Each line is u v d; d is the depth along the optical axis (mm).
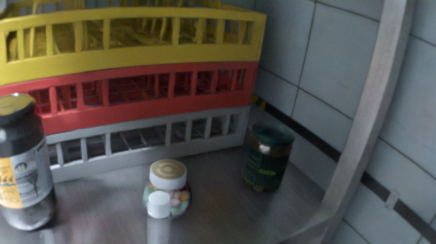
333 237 635
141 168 598
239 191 570
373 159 512
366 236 550
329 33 535
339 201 521
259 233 484
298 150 694
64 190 520
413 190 439
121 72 482
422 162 415
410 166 439
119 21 813
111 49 451
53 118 466
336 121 577
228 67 574
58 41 581
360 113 446
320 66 580
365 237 552
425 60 368
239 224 498
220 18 507
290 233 489
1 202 386
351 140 474
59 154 507
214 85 584
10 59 479
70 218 467
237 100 631
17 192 375
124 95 590
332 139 596
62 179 535
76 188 529
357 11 459
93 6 959
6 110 336
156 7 445
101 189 535
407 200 453
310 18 566
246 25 595
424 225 419
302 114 659
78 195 514
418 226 431
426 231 415
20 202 385
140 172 588
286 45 651
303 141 674
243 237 475
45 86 430
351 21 479
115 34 636
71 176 542
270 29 682
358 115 450
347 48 507
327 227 557
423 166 414
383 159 491
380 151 494
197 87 664
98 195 521
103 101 500
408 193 449
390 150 473
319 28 553
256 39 566
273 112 739
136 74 496
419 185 426
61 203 492
